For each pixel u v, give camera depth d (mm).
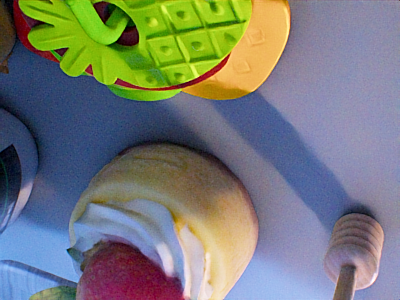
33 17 209
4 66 250
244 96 238
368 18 208
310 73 224
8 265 333
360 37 212
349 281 216
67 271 322
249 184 256
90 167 283
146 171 237
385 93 217
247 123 243
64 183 294
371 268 222
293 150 241
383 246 246
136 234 227
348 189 240
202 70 204
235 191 248
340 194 242
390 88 216
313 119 232
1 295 346
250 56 214
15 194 278
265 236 265
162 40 199
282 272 271
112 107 263
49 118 279
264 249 269
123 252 229
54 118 278
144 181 232
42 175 297
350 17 210
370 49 212
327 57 219
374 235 235
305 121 234
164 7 188
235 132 247
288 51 223
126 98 243
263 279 277
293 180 247
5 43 238
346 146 232
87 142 277
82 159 283
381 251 248
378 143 227
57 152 287
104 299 223
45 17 207
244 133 246
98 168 282
